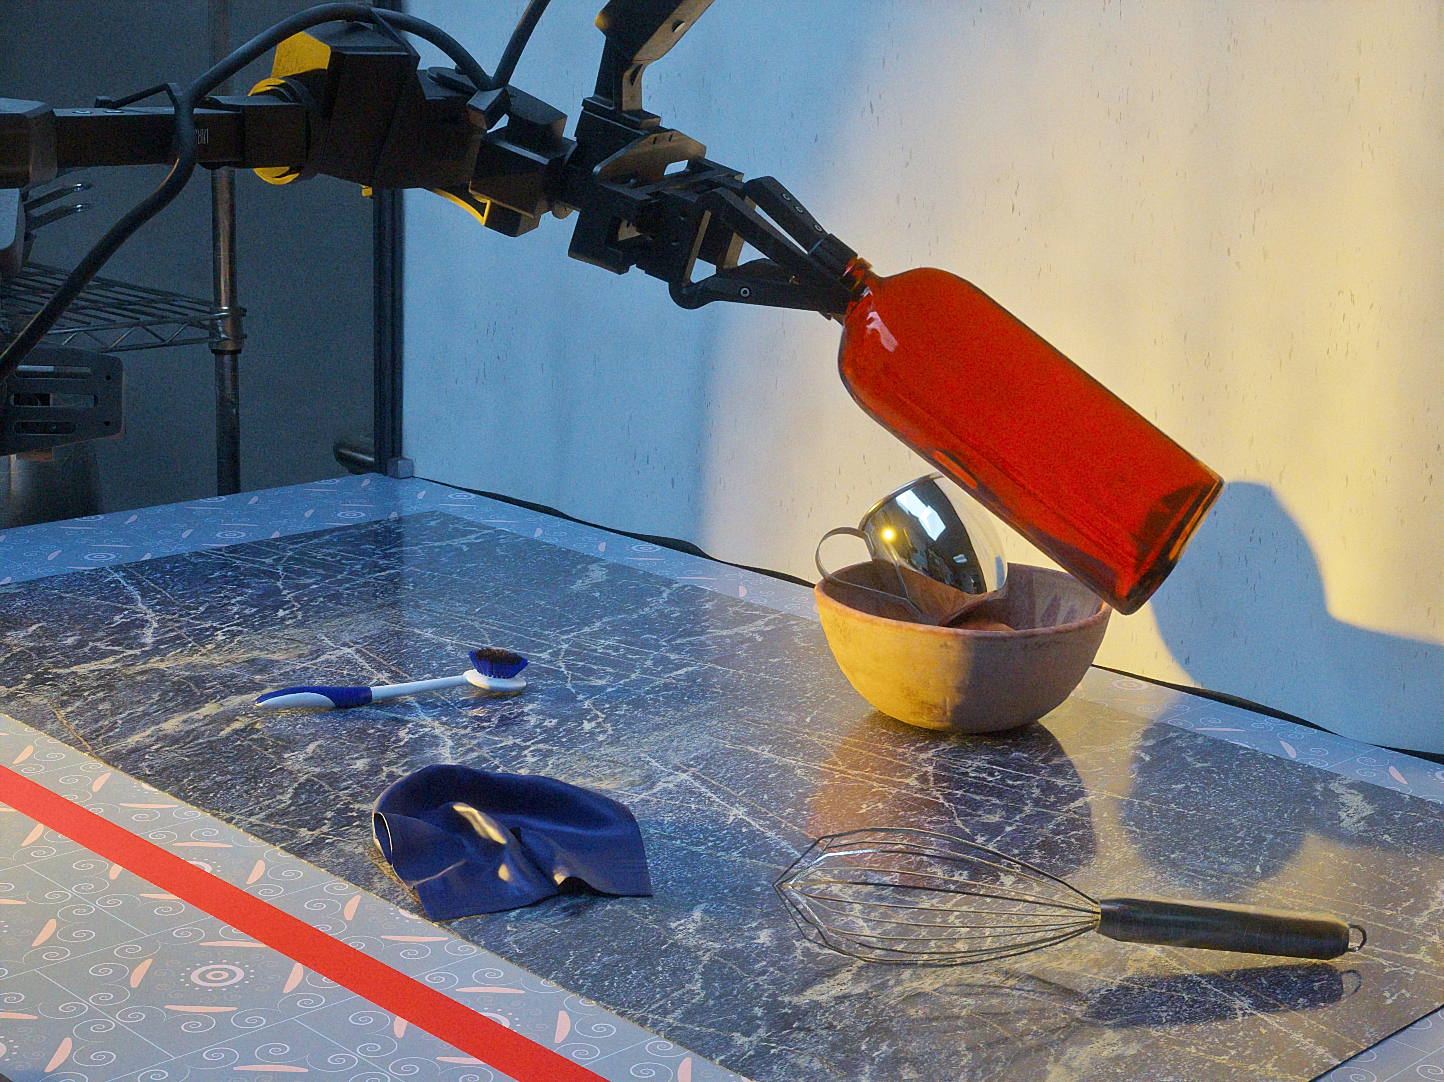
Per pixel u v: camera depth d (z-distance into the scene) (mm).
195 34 2980
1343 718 1580
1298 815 1424
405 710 1566
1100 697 1650
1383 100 1501
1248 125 1580
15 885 1255
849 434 1880
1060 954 1208
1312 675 1605
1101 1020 1133
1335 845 1376
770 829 1371
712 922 1234
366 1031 1098
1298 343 1580
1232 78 1582
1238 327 1611
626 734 1532
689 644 1742
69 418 1242
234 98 991
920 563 1578
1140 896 1193
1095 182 1666
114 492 3026
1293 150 1560
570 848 1326
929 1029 1117
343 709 1564
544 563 1964
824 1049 1092
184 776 1426
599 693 1617
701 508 2027
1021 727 1574
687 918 1238
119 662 1650
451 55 1040
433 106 1056
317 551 1978
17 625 1732
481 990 1146
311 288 3183
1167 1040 1113
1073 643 1510
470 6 2140
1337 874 1330
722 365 1964
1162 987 1172
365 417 3290
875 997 1150
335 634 1737
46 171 887
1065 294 1703
